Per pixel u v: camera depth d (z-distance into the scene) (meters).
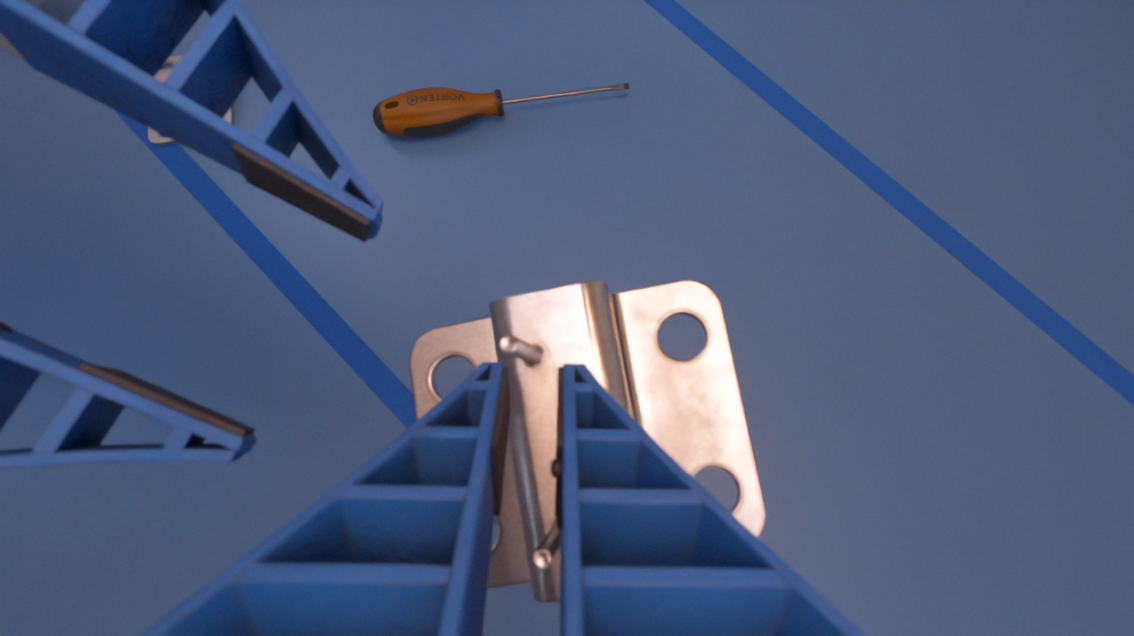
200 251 0.437
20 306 0.426
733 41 0.486
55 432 0.084
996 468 0.400
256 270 0.434
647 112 0.469
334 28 0.487
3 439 0.402
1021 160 0.459
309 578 0.071
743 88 0.474
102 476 0.396
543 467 0.124
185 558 0.384
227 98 0.111
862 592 0.380
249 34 0.099
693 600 0.073
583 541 0.088
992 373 0.417
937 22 0.491
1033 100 0.473
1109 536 0.389
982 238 0.443
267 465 0.399
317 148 0.108
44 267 0.434
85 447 0.092
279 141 0.105
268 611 0.074
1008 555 0.386
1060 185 0.454
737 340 0.422
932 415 0.409
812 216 0.446
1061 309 0.429
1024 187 0.453
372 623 0.076
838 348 0.421
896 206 0.449
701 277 0.434
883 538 0.389
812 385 0.414
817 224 0.445
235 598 0.072
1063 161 0.459
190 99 0.094
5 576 0.380
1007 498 0.395
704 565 0.088
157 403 0.089
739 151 0.460
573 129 0.464
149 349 0.418
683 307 0.143
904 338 0.423
